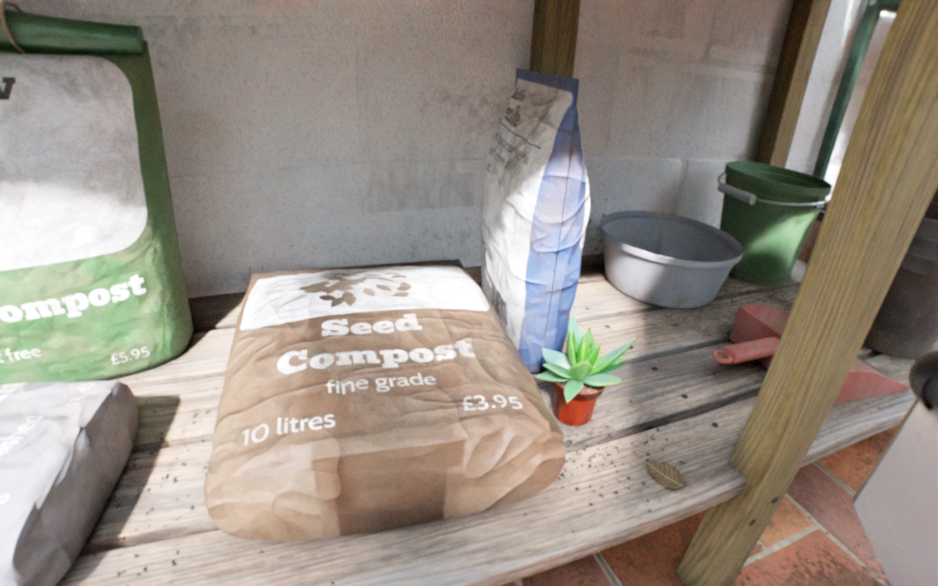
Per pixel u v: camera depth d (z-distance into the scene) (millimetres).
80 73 439
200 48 618
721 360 571
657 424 546
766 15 898
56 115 426
